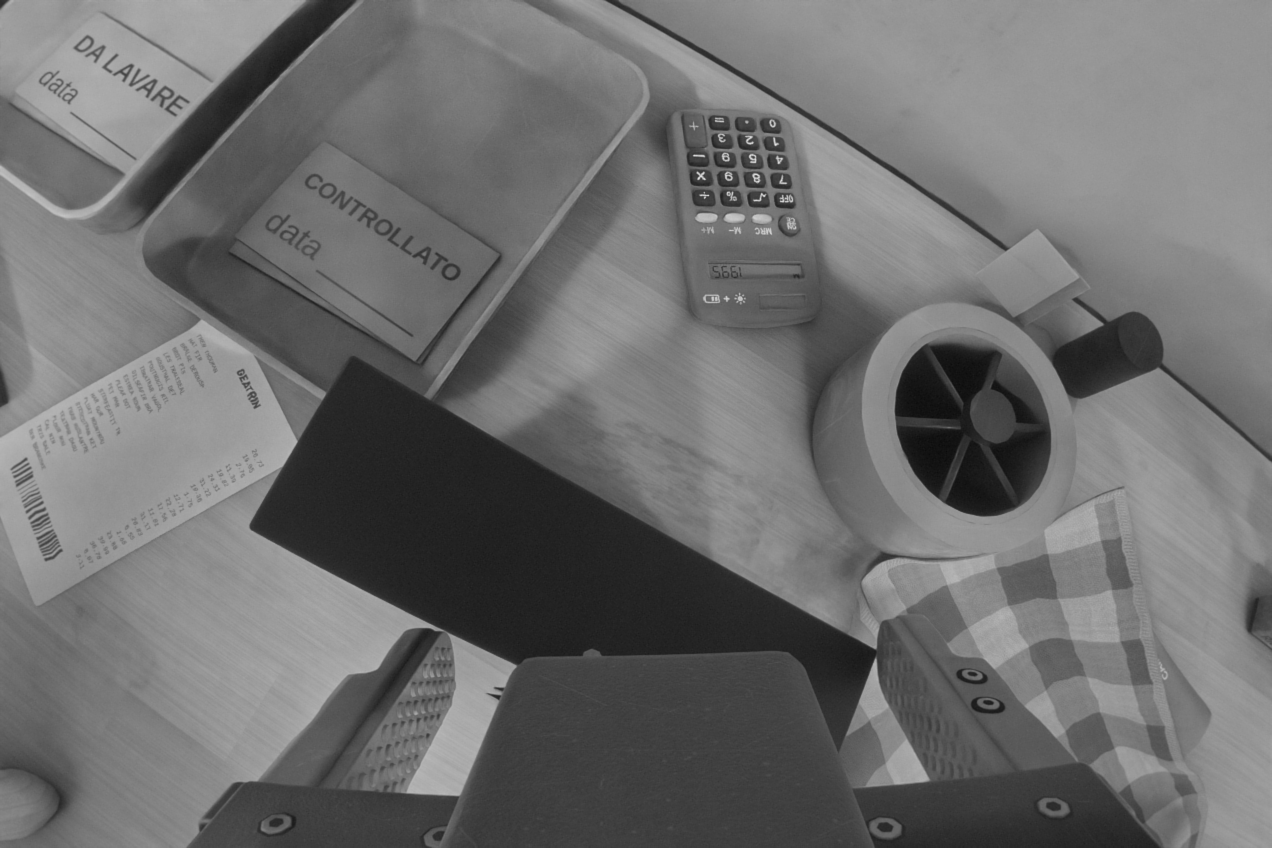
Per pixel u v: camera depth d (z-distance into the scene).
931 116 0.351
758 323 0.324
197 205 0.278
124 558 0.259
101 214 0.264
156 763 0.242
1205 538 0.353
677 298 0.330
